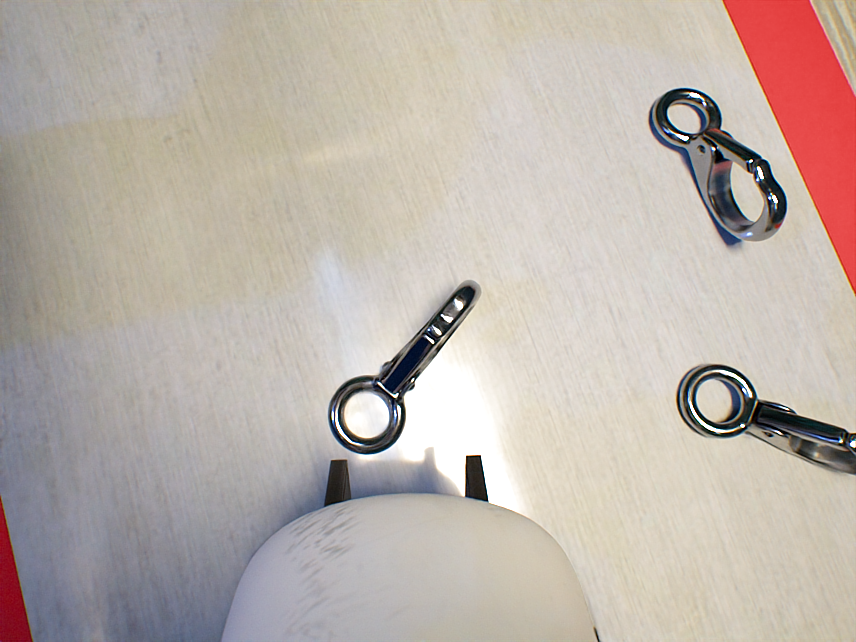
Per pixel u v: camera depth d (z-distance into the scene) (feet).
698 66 0.852
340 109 0.797
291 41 0.809
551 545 0.421
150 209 0.752
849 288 0.809
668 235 0.802
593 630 0.392
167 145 0.769
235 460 0.707
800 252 0.813
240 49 0.801
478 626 0.335
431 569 0.364
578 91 0.830
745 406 0.740
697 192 0.817
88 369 0.712
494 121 0.812
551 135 0.815
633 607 0.712
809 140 0.844
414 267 0.766
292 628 0.344
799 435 0.694
